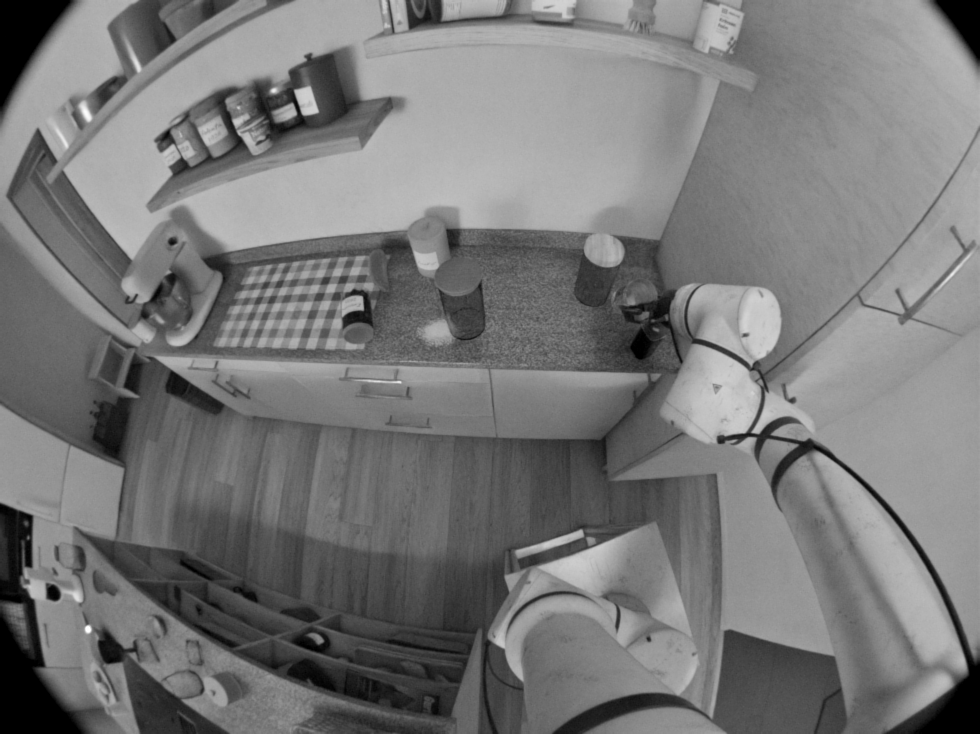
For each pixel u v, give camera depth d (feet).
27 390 2.270
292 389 3.857
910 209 0.535
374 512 4.950
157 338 2.999
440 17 1.167
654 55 1.151
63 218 2.286
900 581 0.256
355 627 3.733
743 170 1.660
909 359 1.225
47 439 2.346
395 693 2.096
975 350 0.773
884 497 1.694
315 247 3.372
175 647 1.379
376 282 3.053
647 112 2.018
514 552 4.028
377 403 4.079
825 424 2.497
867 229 0.801
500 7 1.181
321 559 4.527
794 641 2.196
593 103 2.025
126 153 1.645
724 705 2.985
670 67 1.639
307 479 5.154
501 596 4.363
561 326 2.936
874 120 0.555
